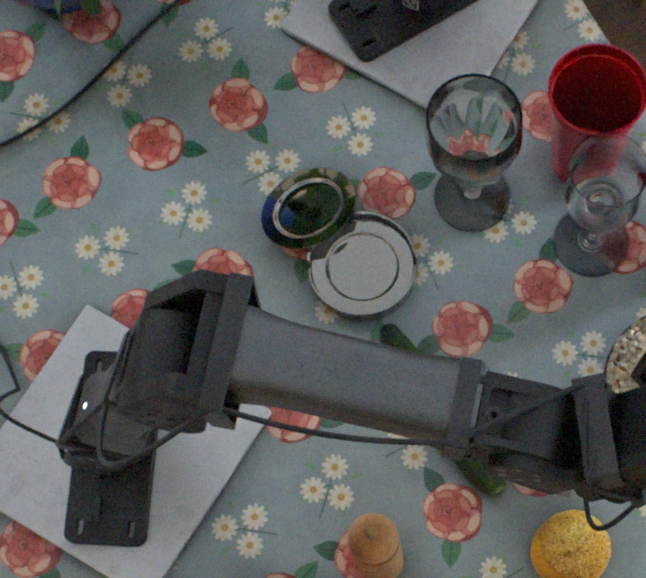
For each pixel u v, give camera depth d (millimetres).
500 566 1306
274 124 1411
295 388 902
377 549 1165
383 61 1419
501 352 1356
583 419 924
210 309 896
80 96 1416
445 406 916
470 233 1385
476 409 918
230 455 1319
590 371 1353
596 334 1362
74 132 1406
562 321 1365
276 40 1433
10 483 1310
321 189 1380
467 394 916
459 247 1382
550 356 1356
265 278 1372
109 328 1348
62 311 1361
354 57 1420
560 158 1350
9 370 1333
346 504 1319
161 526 1302
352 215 1363
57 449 1318
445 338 1359
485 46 1424
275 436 1334
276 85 1421
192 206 1389
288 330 907
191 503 1308
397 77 1415
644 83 1271
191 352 888
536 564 1288
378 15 1420
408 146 1407
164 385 887
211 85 1420
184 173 1397
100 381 1117
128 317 1360
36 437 1321
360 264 1362
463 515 1317
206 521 1313
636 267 1379
